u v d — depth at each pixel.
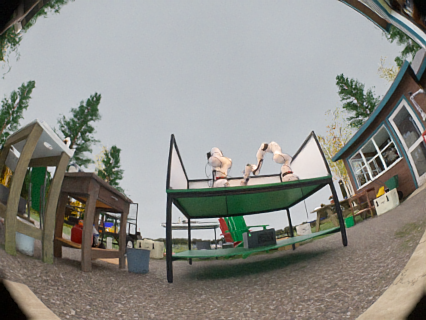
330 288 0.387
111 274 0.822
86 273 0.618
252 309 0.431
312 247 1.774
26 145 0.422
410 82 1.153
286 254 1.848
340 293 0.300
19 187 0.337
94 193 1.014
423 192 0.661
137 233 3.073
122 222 1.401
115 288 0.555
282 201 2.038
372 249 0.539
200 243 2.819
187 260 2.506
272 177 2.833
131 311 0.345
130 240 2.521
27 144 0.431
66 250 1.037
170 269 0.983
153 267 1.522
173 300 0.564
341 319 0.147
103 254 0.933
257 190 1.360
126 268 1.191
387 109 2.224
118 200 1.390
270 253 2.395
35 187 0.772
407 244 0.229
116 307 0.335
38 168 0.820
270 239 1.610
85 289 0.375
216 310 0.459
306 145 1.955
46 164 0.796
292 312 0.320
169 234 1.137
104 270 0.868
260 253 2.707
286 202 2.144
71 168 1.057
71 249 1.227
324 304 0.283
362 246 0.725
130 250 1.162
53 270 0.358
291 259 1.388
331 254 0.976
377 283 0.190
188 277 1.140
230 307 0.482
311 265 0.891
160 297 0.583
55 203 0.661
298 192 1.732
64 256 0.763
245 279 0.966
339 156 4.742
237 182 2.773
